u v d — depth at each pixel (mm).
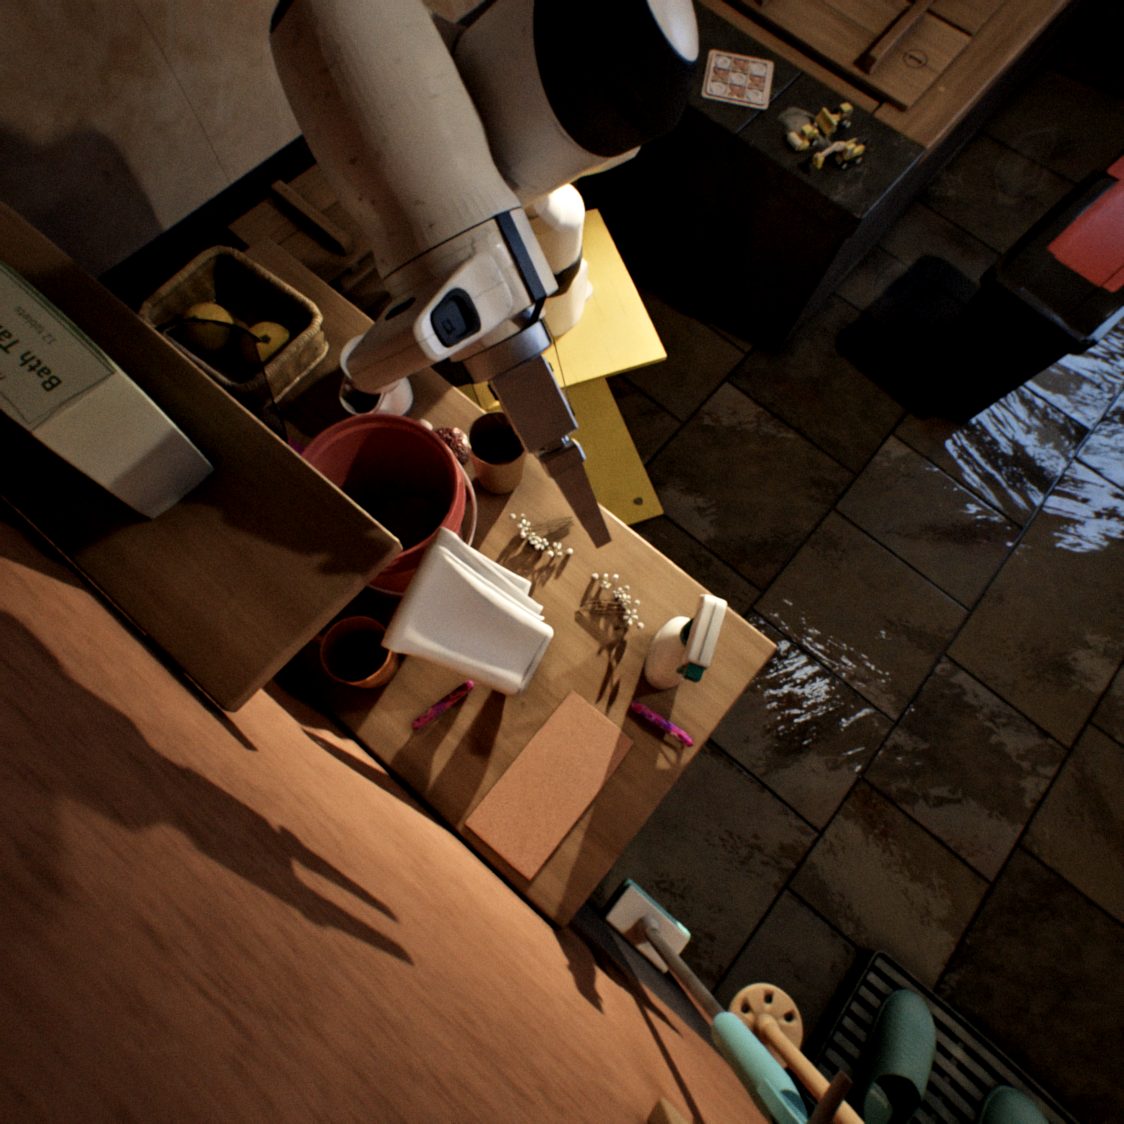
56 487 488
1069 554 1806
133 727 314
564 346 1190
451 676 859
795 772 1590
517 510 934
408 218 344
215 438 507
